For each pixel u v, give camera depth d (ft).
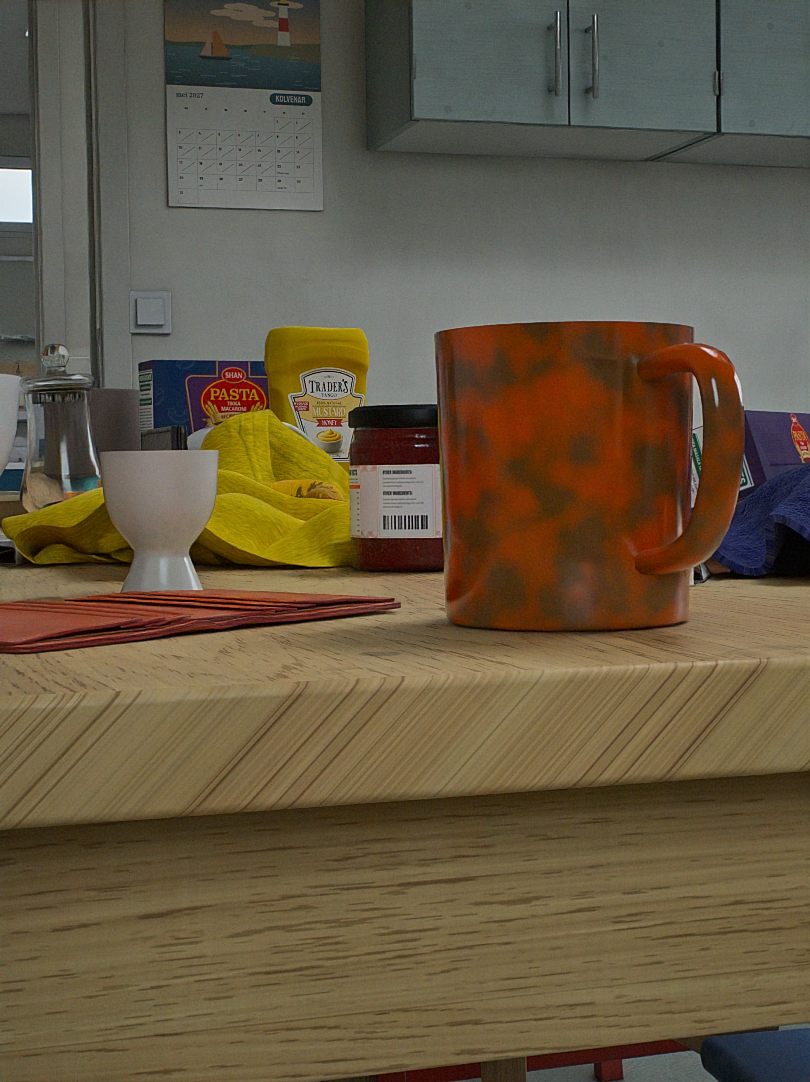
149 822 1.427
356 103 11.053
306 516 3.108
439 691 1.357
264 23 10.840
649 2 10.509
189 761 1.302
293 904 1.465
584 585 1.682
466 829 1.508
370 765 1.343
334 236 11.042
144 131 10.670
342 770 1.337
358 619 1.874
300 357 3.844
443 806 1.501
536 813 1.526
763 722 1.441
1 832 1.392
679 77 10.585
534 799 1.525
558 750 1.389
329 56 10.990
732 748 1.434
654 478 1.701
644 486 1.694
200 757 1.304
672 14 10.556
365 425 2.703
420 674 1.368
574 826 1.537
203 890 1.442
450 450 1.752
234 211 10.850
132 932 1.426
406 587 2.363
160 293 10.702
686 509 1.752
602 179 11.561
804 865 1.606
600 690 1.397
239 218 10.861
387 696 1.345
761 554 2.449
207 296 10.820
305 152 10.946
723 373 1.616
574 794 1.536
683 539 1.640
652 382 1.691
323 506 3.109
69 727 1.275
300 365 3.850
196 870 1.440
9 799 1.264
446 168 11.243
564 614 1.684
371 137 10.965
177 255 10.756
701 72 10.626
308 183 10.959
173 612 1.742
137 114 10.653
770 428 2.776
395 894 1.491
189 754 1.302
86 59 10.677
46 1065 1.410
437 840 1.500
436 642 1.616
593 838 1.543
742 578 2.446
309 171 10.958
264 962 1.459
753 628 1.706
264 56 10.848
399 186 11.155
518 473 1.686
